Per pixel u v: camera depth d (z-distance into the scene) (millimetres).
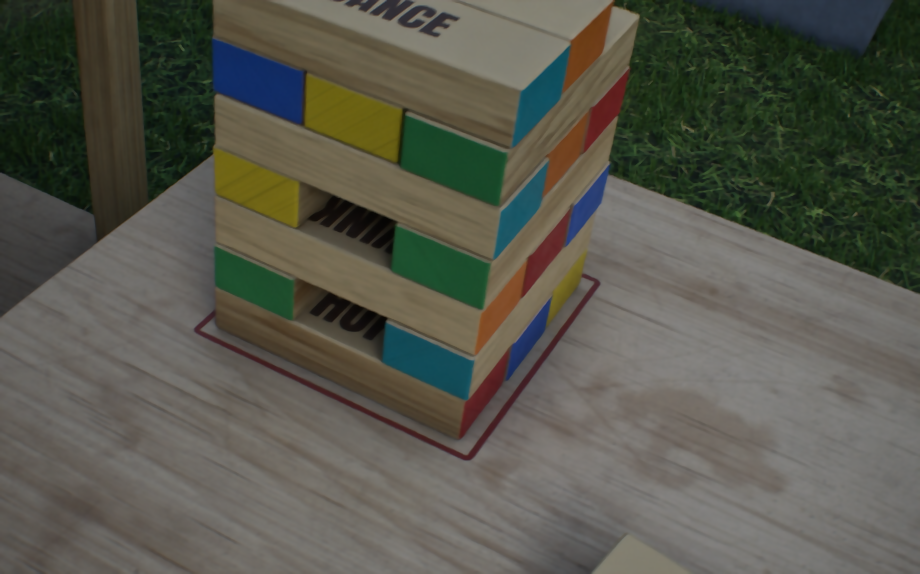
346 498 704
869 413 804
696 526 716
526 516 708
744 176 1754
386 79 619
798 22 2076
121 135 1124
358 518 694
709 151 1794
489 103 597
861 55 2039
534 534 699
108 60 1068
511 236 662
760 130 1855
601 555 692
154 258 844
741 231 942
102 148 1137
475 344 694
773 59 2017
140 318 798
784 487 746
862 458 772
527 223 687
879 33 2124
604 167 797
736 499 735
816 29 2068
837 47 2057
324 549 675
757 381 816
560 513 713
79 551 656
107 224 1196
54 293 806
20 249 1226
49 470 695
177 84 1776
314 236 710
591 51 667
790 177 1766
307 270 726
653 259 904
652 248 914
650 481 739
